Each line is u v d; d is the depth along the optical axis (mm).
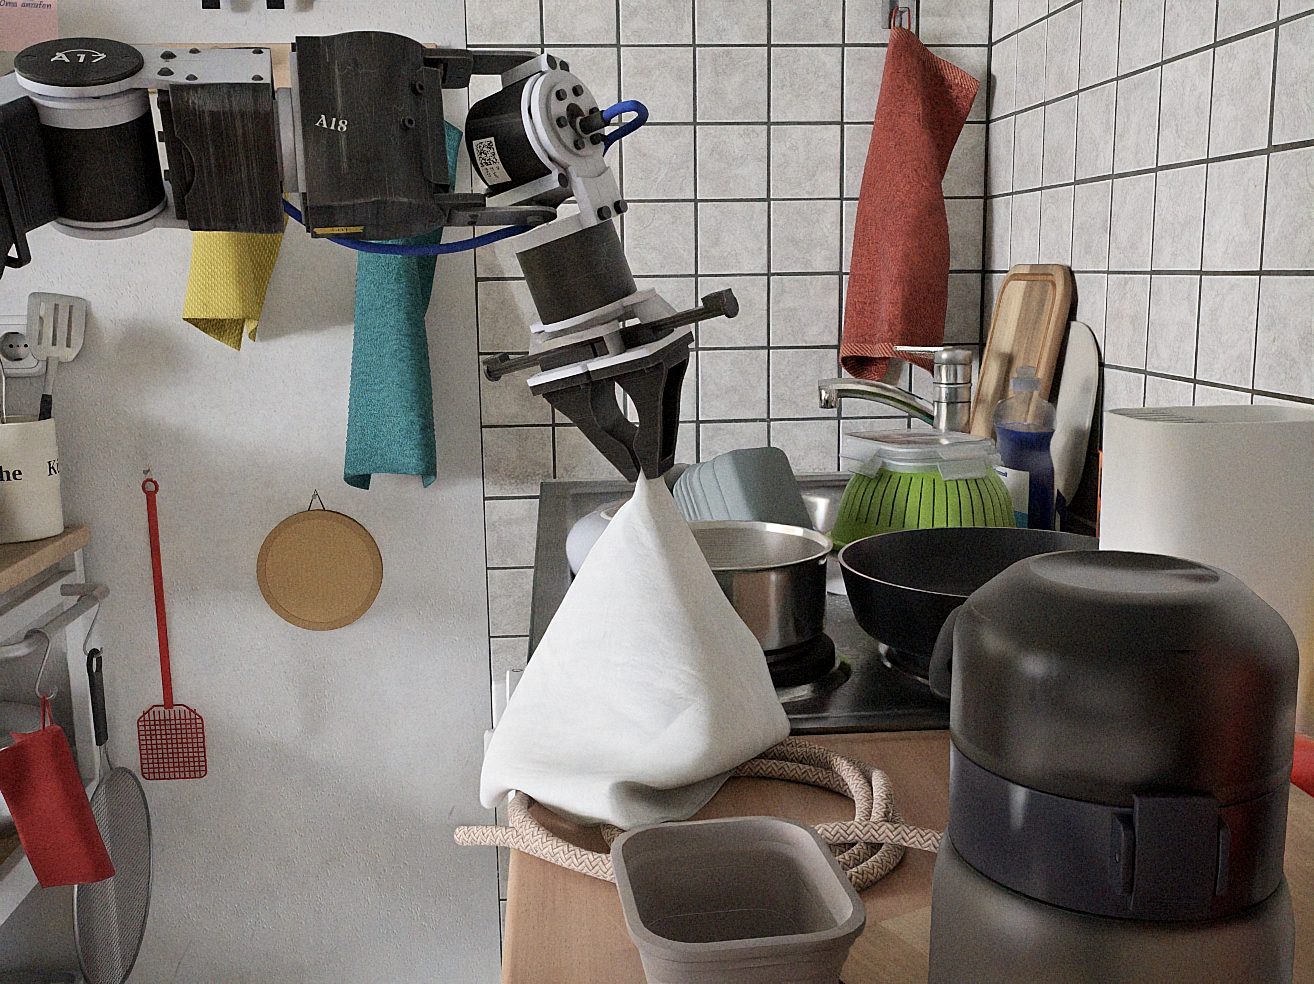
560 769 691
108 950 1778
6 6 1599
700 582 726
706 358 1746
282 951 1846
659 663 701
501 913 1863
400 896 1846
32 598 1544
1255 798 229
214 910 1828
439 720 1805
